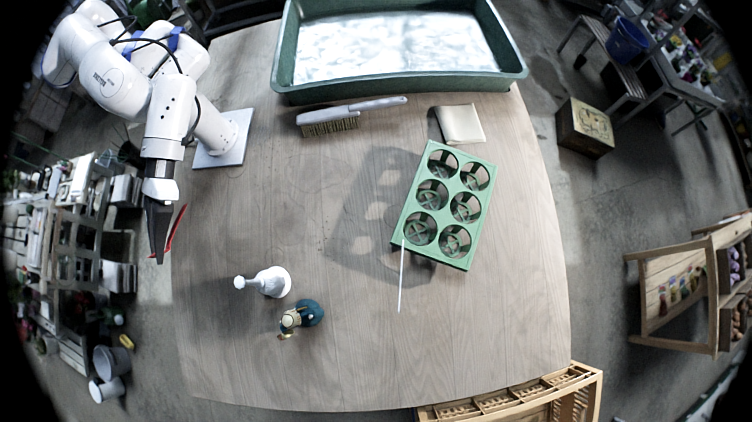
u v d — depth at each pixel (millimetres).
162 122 283
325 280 617
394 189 663
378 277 618
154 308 1289
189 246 632
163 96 276
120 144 1566
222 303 601
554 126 1546
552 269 617
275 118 711
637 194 1447
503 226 642
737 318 467
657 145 1550
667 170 1499
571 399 594
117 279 1139
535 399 500
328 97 692
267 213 651
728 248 544
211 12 1811
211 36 1788
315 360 575
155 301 1300
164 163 306
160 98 275
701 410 867
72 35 167
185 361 560
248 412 1170
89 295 1125
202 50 429
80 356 890
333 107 647
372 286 614
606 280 1322
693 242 765
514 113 714
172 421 1109
